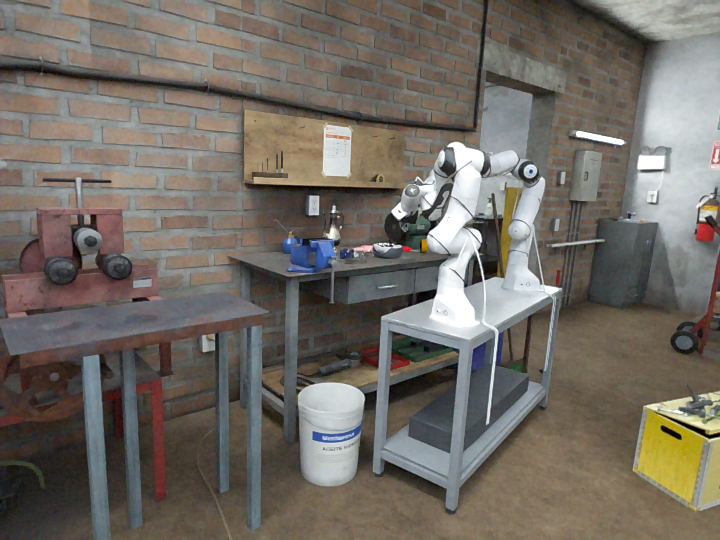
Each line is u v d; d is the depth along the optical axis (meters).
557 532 1.880
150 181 2.300
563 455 2.422
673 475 2.124
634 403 3.052
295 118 2.715
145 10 2.160
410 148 3.383
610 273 5.510
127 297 1.879
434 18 3.316
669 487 2.143
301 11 2.657
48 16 1.939
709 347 4.222
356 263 2.519
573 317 5.005
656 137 5.562
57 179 1.702
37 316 1.517
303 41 2.694
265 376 2.711
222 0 2.367
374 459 2.161
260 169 2.631
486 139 7.295
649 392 3.230
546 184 4.665
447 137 3.617
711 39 5.087
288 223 2.845
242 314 1.642
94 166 2.140
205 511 1.903
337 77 2.888
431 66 3.380
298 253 2.273
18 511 1.854
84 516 1.844
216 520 1.857
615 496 2.118
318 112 2.841
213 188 2.513
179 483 2.065
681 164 5.398
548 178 4.675
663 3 4.331
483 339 1.911
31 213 2.020
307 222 2.931
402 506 1.987
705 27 4.903
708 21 4.729
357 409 2.066
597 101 5.037
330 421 2.014
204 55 2.359
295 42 2.664
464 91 3.653
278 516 1.894
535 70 4.199
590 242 5.263
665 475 2.159
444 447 2.128
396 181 3.313
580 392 3.177
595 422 2.779
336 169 2.963
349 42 2.899
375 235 3.317
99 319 1.516
